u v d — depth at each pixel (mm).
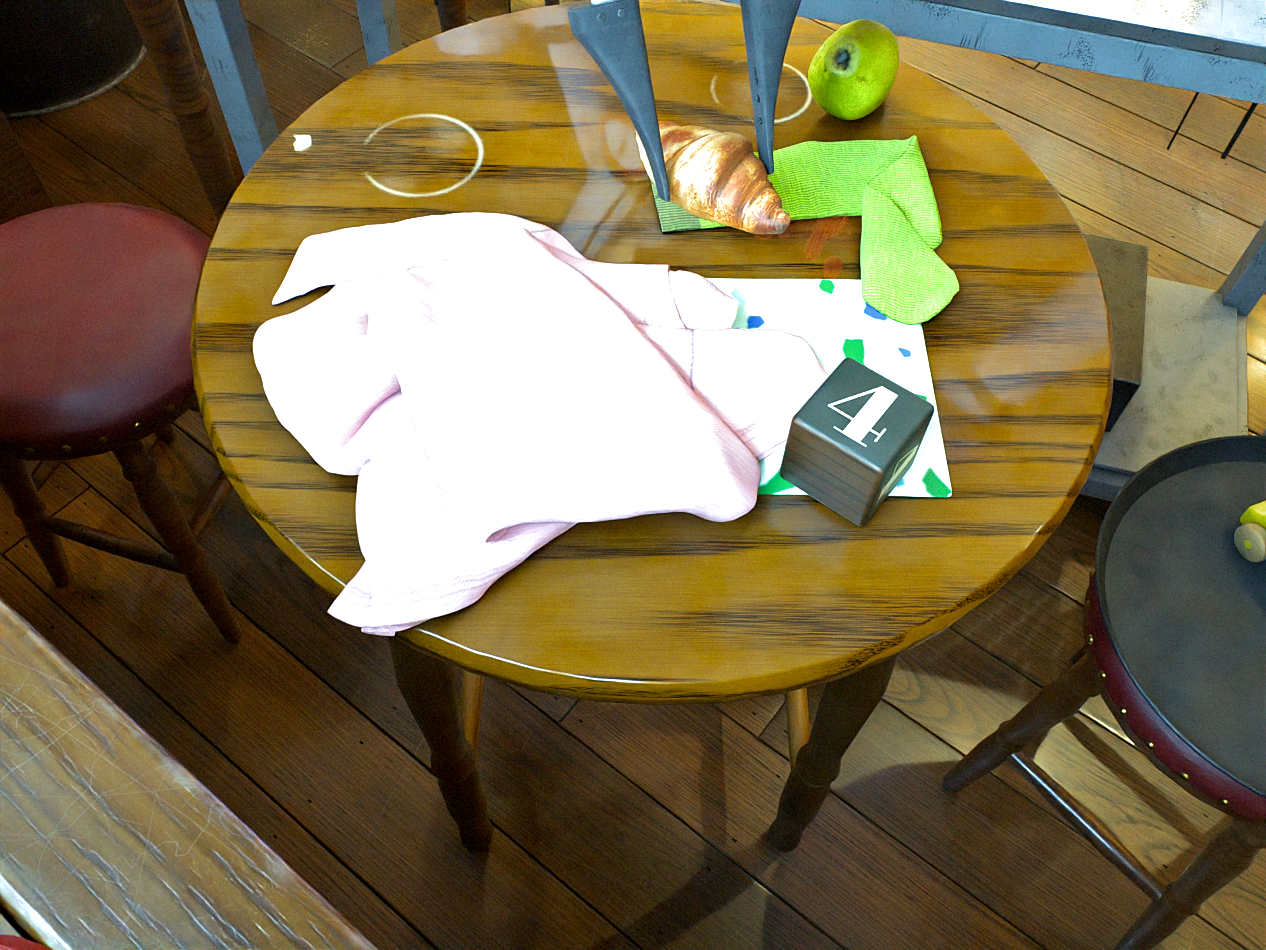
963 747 1352
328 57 2051
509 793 1310
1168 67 951
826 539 649
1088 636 976
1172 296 1563
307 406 657
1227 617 937
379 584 594
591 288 675
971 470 678
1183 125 1995
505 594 625
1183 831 1303
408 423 652
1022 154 837
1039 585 1477
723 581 633
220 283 749
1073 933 1238
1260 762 868
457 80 871
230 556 1476
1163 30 925
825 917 1241
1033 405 707
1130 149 1957
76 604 1433
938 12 969
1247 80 941
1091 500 1552
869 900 1252
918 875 1269
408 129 838
